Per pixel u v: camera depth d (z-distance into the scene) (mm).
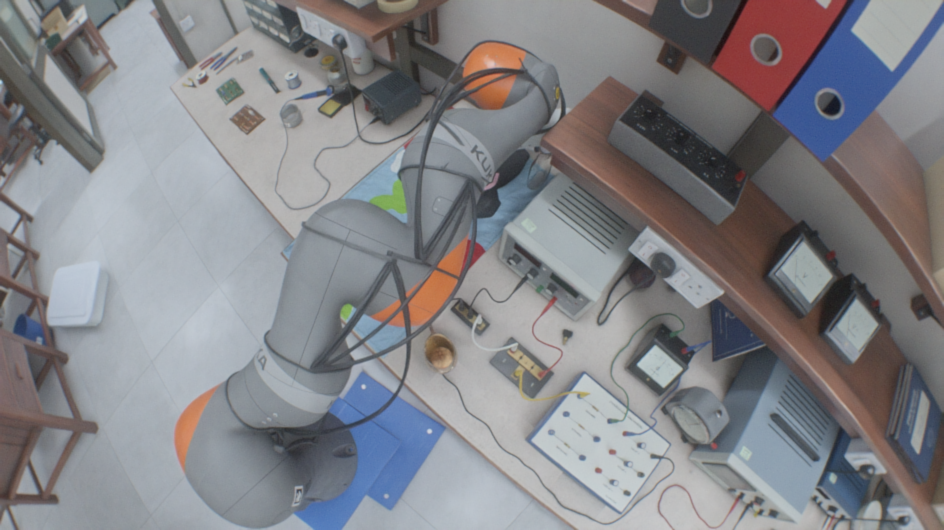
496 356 831
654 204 593
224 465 444
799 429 606
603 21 647
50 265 1809
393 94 1119
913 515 334
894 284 460
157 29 2876
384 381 1633
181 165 2096
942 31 155
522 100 575
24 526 996
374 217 487
